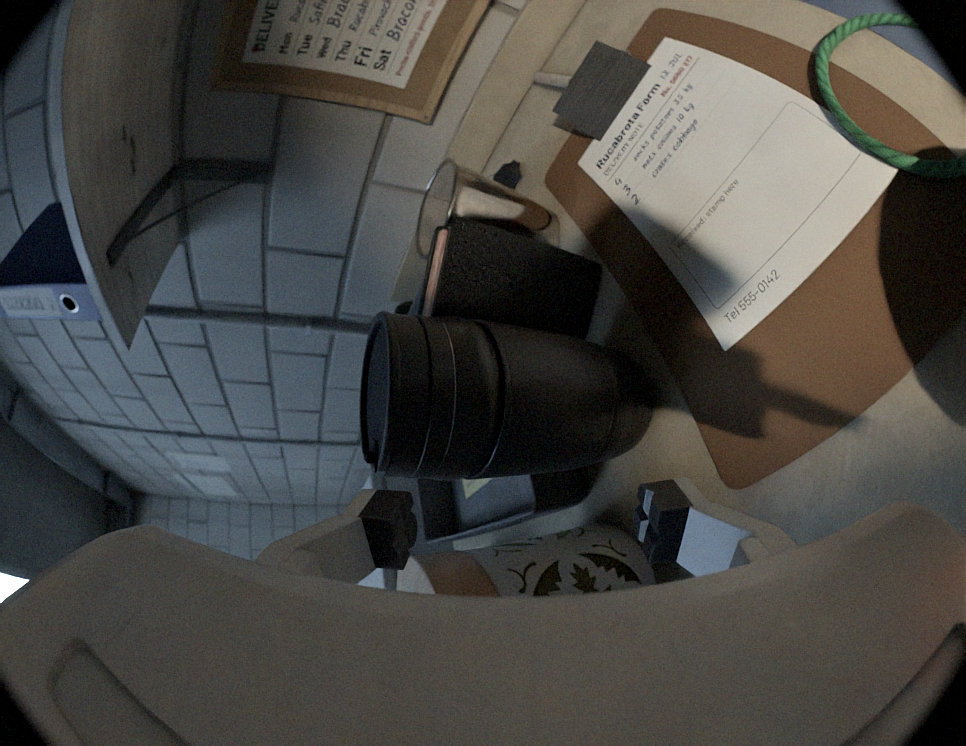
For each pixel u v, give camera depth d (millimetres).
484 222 251
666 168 181
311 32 222
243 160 350
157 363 625
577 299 243
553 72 295
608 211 234
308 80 275
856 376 88
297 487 1649
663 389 194
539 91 321
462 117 374
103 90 91
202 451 1086
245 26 182
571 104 238
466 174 238
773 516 121
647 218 199
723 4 99
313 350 744
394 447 126
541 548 184
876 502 71
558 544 189
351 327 696
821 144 84
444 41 273
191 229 402
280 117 319
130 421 800
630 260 217
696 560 68
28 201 155
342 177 422
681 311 181
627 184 213
